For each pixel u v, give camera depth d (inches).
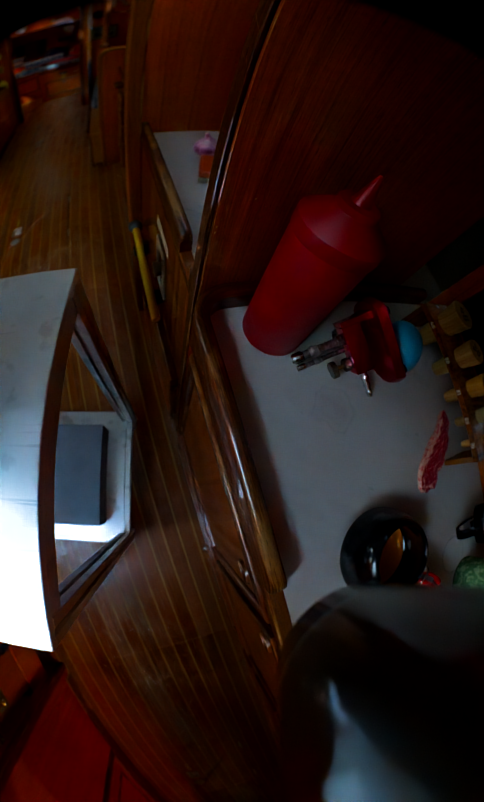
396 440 14.50
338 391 13.99
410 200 7.23
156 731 41.01
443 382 15.93
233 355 13.06
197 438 21.95
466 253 19.26
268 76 2.47
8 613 9.70
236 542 17.87
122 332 47.22
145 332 48.03
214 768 41.80
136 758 39.00
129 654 42.38
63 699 32.81
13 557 10.10
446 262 22.14
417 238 9.90
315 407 13.63
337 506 13.40
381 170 5.81
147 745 40.08
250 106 3.50
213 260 10.46
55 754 21.88
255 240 9.67
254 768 43.37
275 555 11.33
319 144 4.92
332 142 4.80
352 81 2.30
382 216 8.47
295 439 13.27
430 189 6.32
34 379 10.96
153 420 47.04
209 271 11.18
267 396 13.19
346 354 13.27
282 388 13.38
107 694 40.36
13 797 9.92
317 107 3.46
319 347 12.85
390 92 2.35
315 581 12.86
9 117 30.78
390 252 11.27
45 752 20.46
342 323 11.98
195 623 45.21
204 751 42.12
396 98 2.51
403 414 14.79
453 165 4.63
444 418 15.10
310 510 13.11
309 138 4.70
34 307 11.13
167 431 47.34
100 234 47.84
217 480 18.33
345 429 13.86
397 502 14.17
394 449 14.41
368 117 3.55
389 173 5.90
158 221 17.21
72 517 34.09
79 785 20.76
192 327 12.29
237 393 12.93
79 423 39.03
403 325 13.04
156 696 42.17
